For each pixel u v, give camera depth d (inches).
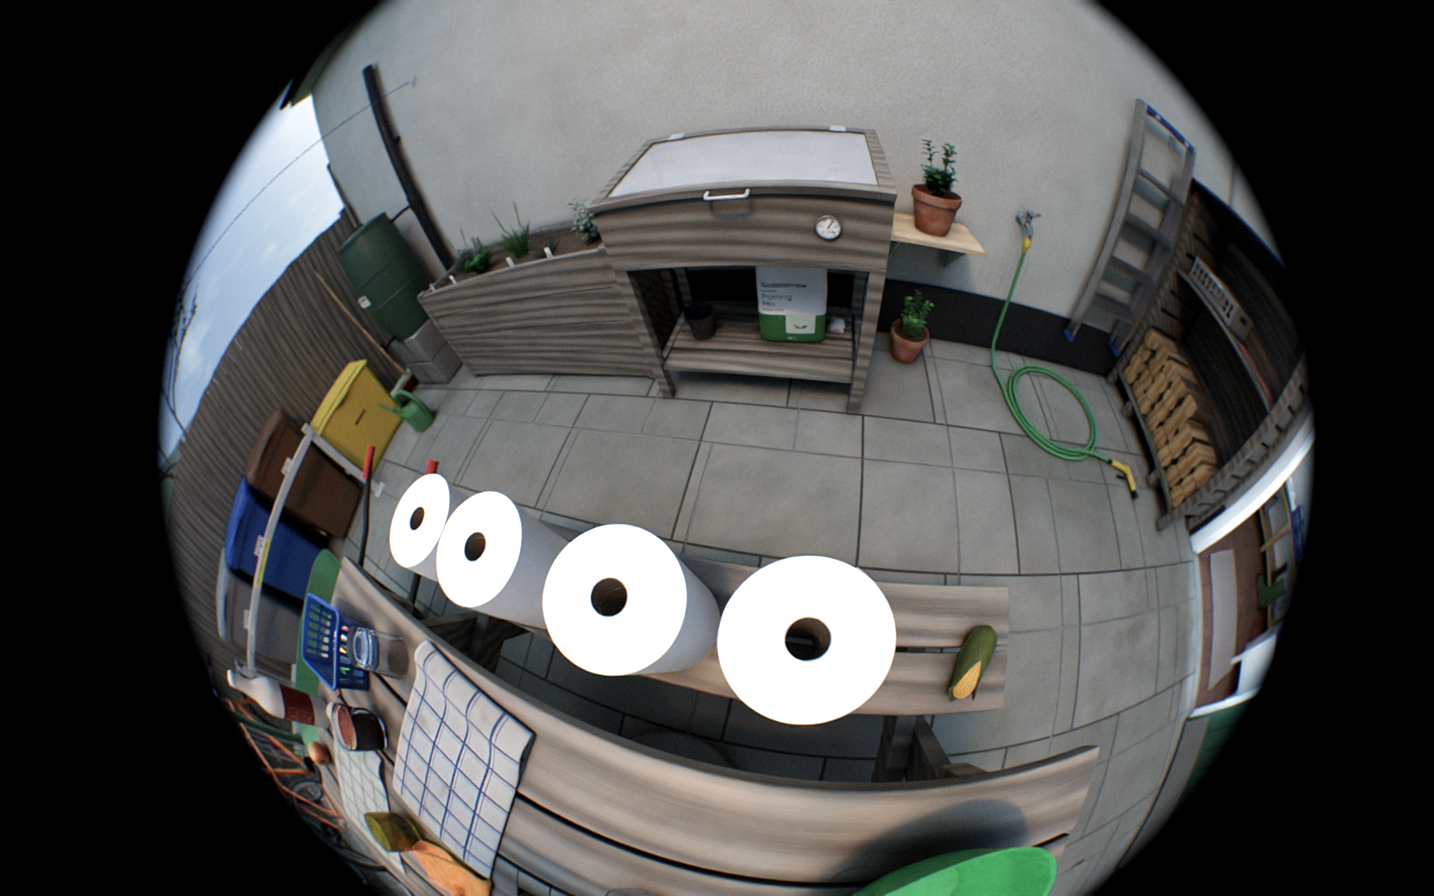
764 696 12.73
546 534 21.59
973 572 37.89
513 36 19.94
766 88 31.46
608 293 47.72
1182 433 27.65
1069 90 13.81
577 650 14.40
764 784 9.48
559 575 16.66
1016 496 42.25
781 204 29.44
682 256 36.61
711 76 30.60
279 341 33.23
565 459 55.34
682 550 45.07
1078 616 30.41
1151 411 37.18
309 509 39.76
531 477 54.11
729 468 50.90
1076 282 39.79
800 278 43.83
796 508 46.38
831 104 31.84
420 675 11.62
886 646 13.19
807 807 8.62
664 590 15.87
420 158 37.21
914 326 51.45
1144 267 28.66
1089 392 50.11
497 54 22.30
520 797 8.82
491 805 7.95
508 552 17.62
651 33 24.18
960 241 37.87
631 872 6.70
